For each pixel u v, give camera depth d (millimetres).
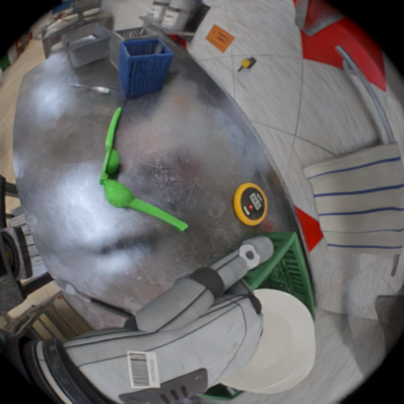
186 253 332
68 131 254
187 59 363
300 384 158
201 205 359
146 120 332
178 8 155
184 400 243
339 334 255
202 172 370
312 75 169
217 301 68
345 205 210
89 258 254
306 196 361
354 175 171
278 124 322
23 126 187
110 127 272
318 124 234
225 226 376
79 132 266
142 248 299
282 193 407
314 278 437
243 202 385
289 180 388
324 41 79
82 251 250
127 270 281
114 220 285
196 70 375
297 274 392
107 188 239
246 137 408
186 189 350
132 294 276
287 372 134
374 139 128
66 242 238
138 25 359
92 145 278
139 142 321
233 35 217
